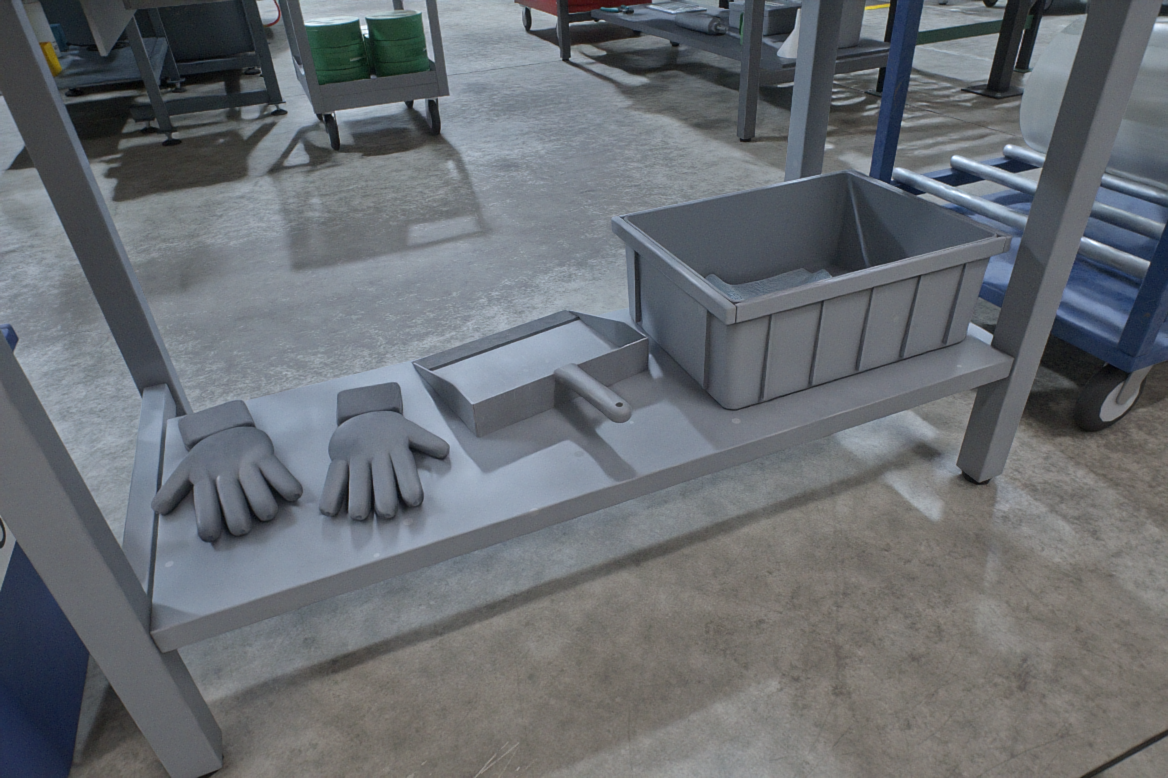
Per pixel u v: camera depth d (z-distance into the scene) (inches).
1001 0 186.29
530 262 71.23
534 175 92.38
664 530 41.22
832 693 32.63
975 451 42.04
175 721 28.41
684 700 32.68
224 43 148.15
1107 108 31.32
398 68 101.47
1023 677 32.85
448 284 68.11
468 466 32.91
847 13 101.57
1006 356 38.13
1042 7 119.48
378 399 36.03
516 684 33.73
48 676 31.12
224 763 31.32
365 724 32.46
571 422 35.23
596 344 40.74
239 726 32.68
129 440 50.54
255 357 58.89
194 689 29.67
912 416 48.64
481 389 37.63
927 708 31.85
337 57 97.87
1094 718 31.16
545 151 100.41
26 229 84.95
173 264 74.81
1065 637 34.42
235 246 77.95
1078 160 32.44
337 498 30.32
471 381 38.27
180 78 143.23
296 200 88.87
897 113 52.37
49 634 32.12
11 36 31.12
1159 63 47.12
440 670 34.52
